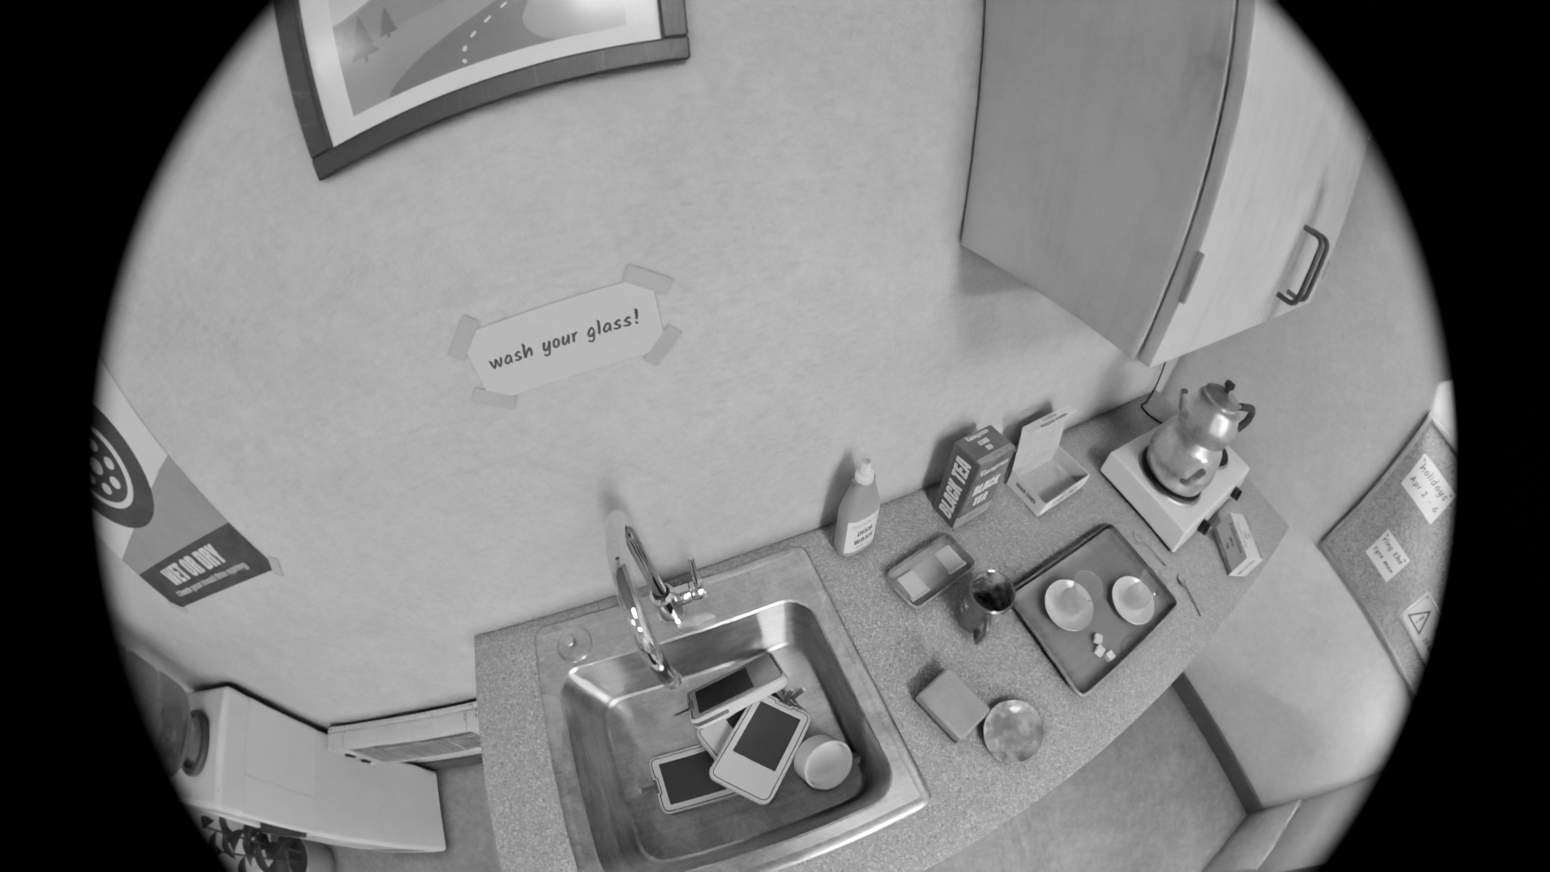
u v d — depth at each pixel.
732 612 0.761
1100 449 0.975
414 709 0.857
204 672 0.455
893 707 0.633
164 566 0.294
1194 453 0.688
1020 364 0.763
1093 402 0.998
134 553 0.240
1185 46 0.156
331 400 0.351
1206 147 0.191
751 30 0.286
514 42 0.223
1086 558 0.773
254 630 0.474
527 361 0.436
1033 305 0.664
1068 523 0.838
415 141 0.245
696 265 0.440
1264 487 0.858
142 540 0.247
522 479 0.539
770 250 0.457
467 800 1.147
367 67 0.175
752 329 0.520
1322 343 0.583
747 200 0.409
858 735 0.679
